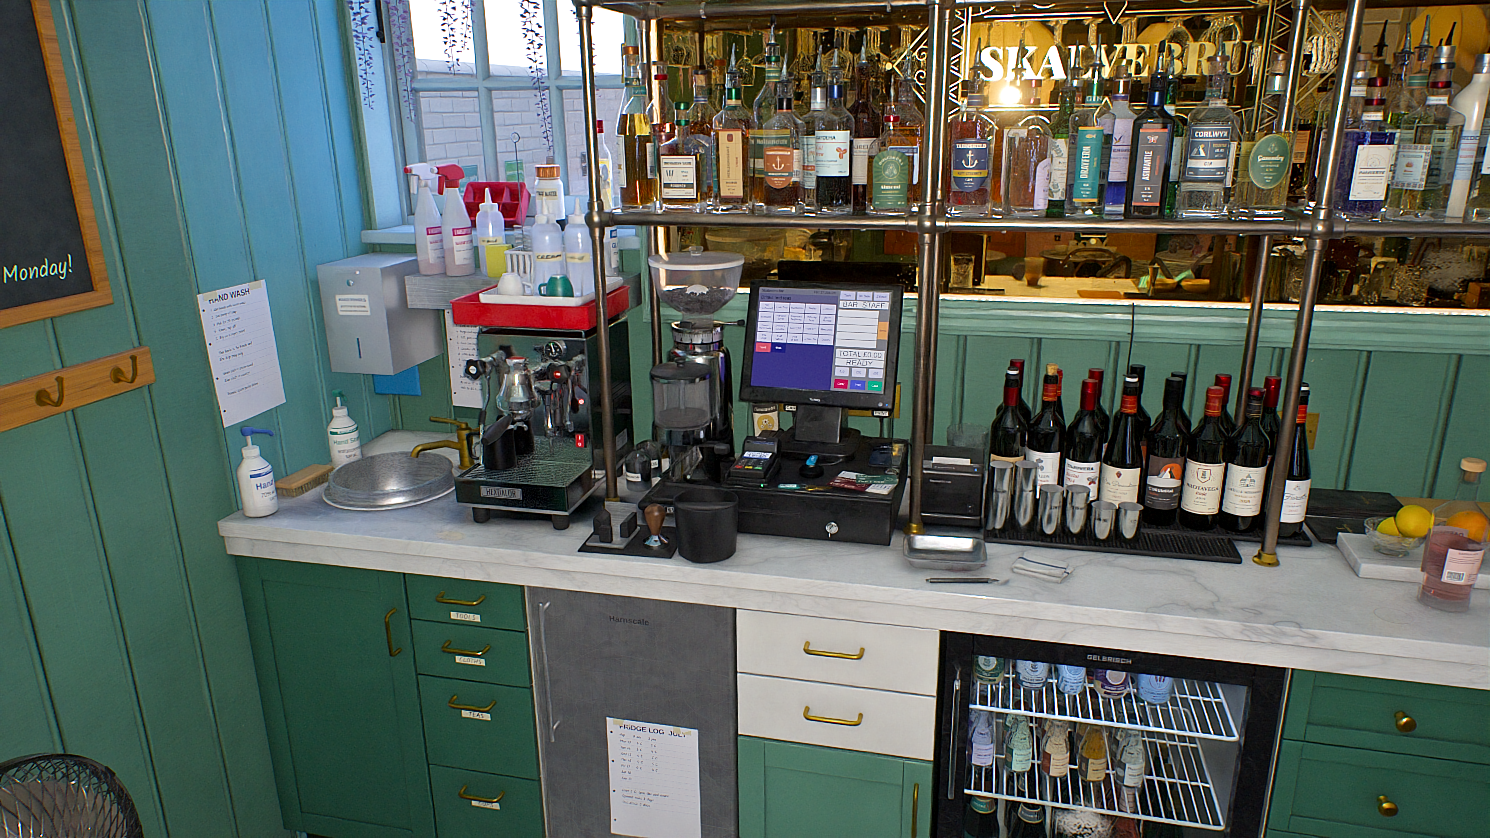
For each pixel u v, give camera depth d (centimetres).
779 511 207.3
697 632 208.2
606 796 227.0
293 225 241.5
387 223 272.7
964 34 218.5
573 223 219.4
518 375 210.5
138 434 201.3
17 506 177.2
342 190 258.6
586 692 219.7
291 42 237.3
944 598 186.6
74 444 187.7
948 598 186.4
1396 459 224.9
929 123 186.7
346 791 242.5
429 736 231.0
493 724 225.4
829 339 224.4
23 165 173.4
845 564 198.3
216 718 227.7
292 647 232.8
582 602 212.9
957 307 235.4
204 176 213.8
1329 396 224.2
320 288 249.7
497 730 225.7
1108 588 187.3
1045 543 204.2
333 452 252.8
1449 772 176.8
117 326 195.0
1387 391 221.1
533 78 241.8
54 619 185.7
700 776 219.1
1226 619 175.7
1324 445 227.6
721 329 226.1
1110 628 181.8
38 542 181.6
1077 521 204.4
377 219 268.2
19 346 175.8
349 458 253.3
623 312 238.4
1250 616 176.6
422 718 230.5
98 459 192.6
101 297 188.6
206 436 218.8
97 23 187.0
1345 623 174.0
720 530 197.3
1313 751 181.5
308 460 252.0
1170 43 209.7
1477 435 219.5
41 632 183.3
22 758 72.9
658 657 212.4
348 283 247.0
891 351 220.7
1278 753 184.2
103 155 190.1
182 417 212.0
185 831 220.2
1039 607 182.6
